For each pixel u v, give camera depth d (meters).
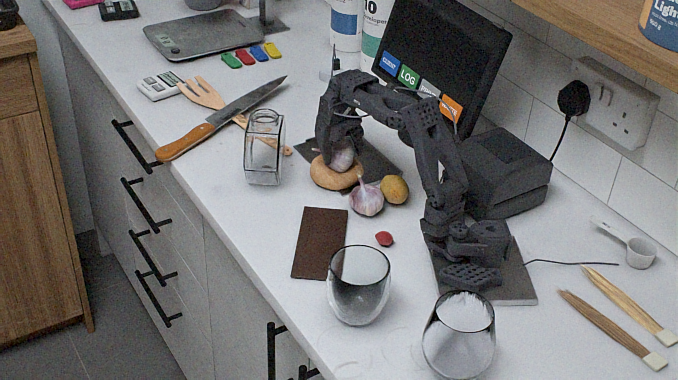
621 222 1.265
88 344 2.210
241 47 1.685
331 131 1.216
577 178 1.338
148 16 1.785
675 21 0.890
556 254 1.197
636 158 1.216
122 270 2.450
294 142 1.407
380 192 1.243
